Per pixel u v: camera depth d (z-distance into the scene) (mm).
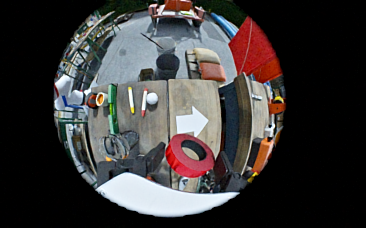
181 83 310
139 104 291
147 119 281
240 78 242
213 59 916
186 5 940
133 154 249
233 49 398
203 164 62
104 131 261
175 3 901
